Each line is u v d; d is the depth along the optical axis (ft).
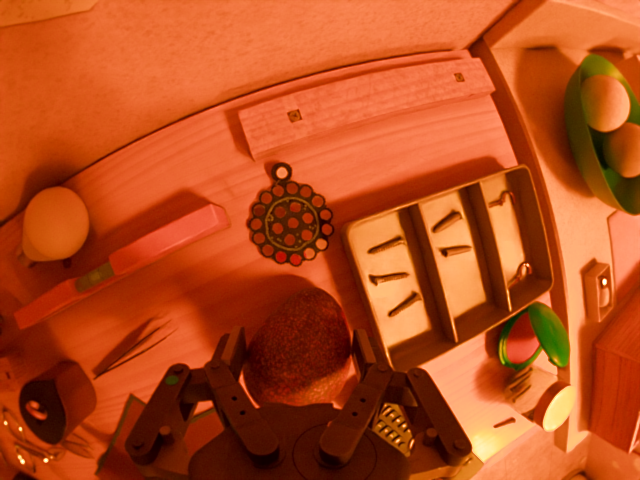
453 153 0.815
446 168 0.811
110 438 0.637
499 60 0.819
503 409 0.859
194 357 0.698
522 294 0.823
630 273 0.954
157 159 0.683
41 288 0.611
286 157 0.739
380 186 0.778
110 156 0.658
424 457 0.296
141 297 0.675
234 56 0.571
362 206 0.770
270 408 0.354
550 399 0.640
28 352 0.589
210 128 0.707
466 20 0.684
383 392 0.392
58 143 0.500
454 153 0.816
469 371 0.828
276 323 0.568
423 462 0.288
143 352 0.629
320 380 0.510
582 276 0.880
